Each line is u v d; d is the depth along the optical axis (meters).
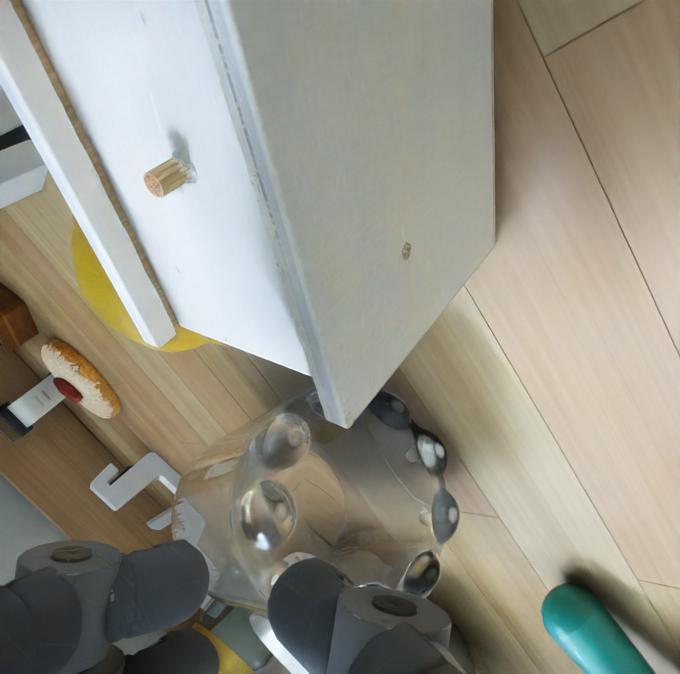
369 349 0.096
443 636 0.082
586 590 0.198
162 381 0.335
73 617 0.081
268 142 0.064
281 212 0.070
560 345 0.140
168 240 0.108
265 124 0.063
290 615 0.097
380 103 0.080
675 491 0.149
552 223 0.120
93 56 0.085
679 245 0.108
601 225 0.114
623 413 0.142
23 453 0.518
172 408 0.357
